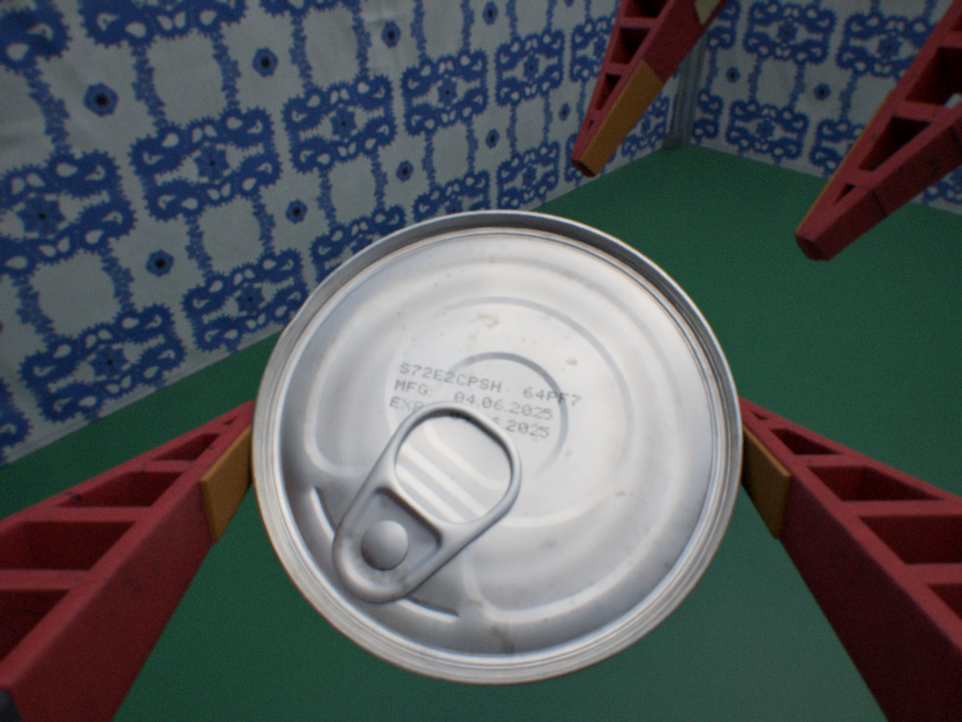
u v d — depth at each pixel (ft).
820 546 0.294
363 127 2.503
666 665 1.505
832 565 0.283
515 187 3.296
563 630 0.347
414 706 1.445
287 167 2.344
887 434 2.080
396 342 0.417
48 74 1.720
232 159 2.185
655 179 3.750
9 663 0.204
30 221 1.834
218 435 0.380
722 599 1.635
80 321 2.048
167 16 1.866
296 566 0.367
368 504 0.375
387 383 0.406
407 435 0.394
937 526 0.286
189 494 0.315
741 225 3.267
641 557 0.358
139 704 1.458
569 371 0.404
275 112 2.224
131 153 1.952
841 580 0.276
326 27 2.226
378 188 2.679
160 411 2.252
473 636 0.348
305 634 1.587
